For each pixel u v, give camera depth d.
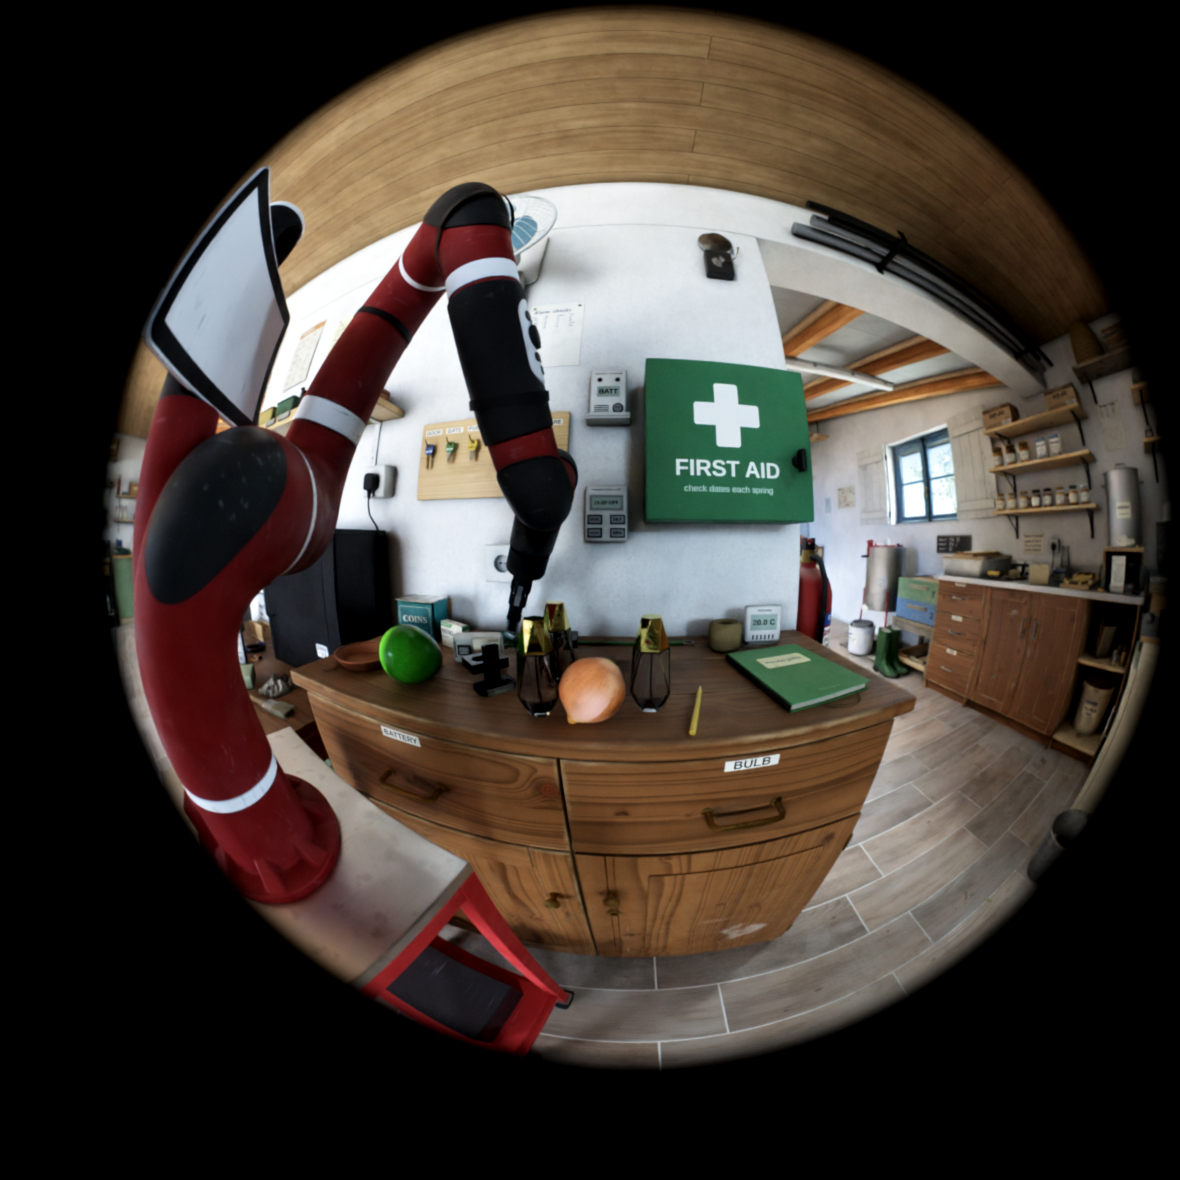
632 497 0.709
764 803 0.311
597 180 0.699
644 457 0.668
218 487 0.075
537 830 0.307
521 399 0.307
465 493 0.688
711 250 0.687
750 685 0.436
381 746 0.304
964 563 1.388
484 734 0.296
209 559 0.070
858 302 0.923
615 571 0.708
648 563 0.709
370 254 0.701
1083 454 0.478
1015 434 1.126
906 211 0.506
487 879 0.310
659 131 0.465
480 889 0.155
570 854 0.307
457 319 0.260
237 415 0.126
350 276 0.699
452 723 0.302
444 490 0.688
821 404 3.293
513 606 0.525
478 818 0.306
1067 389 0.491
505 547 0.663
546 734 0.311
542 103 0.300
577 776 0.308
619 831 0.308
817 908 0.399
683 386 0.583
